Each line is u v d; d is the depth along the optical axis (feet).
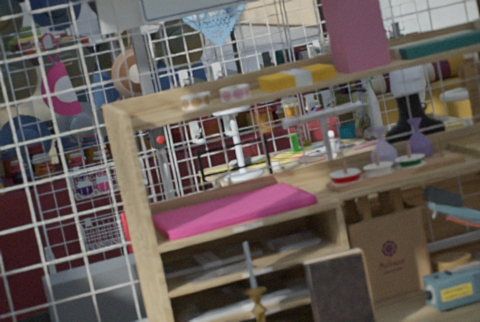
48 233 20.228
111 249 18.949
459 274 10.253
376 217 11.089
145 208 9.790
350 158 11.109
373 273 10.827
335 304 9.882
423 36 11.154
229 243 10.953
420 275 10.949
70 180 20.403
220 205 10.535
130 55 18.500
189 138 20.865
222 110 10.262
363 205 10.743
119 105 10.586
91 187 18.463
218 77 18.956
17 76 27.544
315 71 10.472
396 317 10.327
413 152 10.967
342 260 9.840
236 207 10.327
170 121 10.170
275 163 17.766
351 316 9.911
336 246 10.280
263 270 10.062
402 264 10.896
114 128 10.214
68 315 12.142
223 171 11.537
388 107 22.416
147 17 10.814
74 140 28.261
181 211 10.616
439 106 22.631
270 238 11.001
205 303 10.492
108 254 20.465
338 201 10.153
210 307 10.347
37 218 20.185
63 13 27.754
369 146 18.081
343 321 9.907
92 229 18.840
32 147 21.976
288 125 11.627
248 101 10.305
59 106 18.339
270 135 20.975
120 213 20.492
